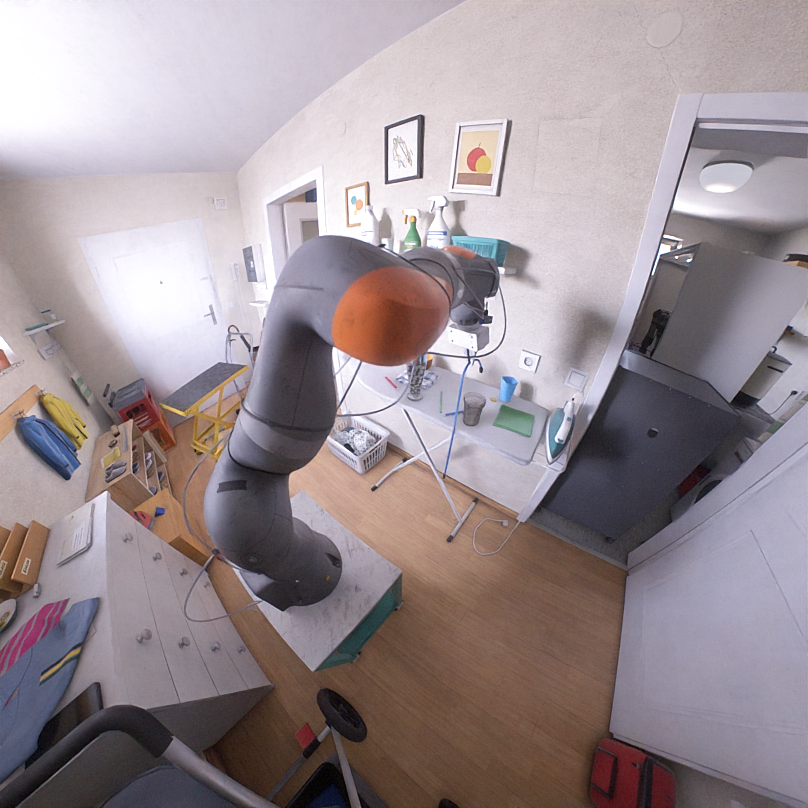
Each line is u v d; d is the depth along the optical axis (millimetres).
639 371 754
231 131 917
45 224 686
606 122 362
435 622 965
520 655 785
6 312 554
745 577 366
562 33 275
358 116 761
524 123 488
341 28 407
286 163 1173
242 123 870
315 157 1031
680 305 942
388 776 425
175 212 1351
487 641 864
